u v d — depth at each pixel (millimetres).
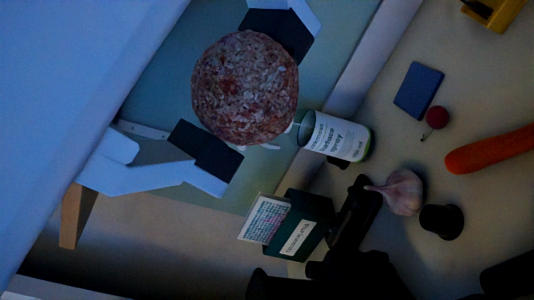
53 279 1009
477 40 416
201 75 94
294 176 747
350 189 556
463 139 398
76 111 65
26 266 976
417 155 466
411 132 490
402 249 444
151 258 942
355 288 381
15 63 57
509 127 345
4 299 713
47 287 726
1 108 58
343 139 554
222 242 900
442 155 423
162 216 847
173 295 1044
